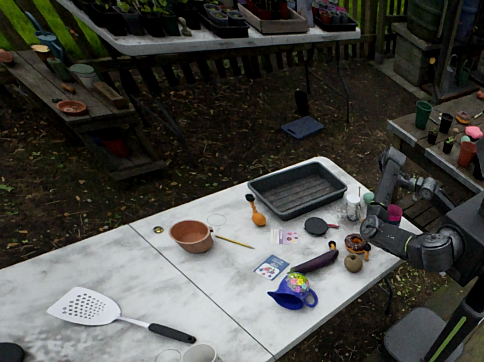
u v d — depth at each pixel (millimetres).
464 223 792
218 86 2612
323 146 2620
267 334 914
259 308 948
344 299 1055
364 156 2719
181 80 2503
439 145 1666
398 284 2089
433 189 1170
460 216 802
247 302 946
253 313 934
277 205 1178
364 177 2567
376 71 3661
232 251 1022
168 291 892
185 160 2091
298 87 2974
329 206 1263
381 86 3499
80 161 1844
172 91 2407
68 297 779
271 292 896
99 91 1553
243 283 975
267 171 2267
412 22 3323
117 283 862
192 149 2159
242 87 2702
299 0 1958
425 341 1629
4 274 791
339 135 2772
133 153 1818
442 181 1732
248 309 936
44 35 1515
